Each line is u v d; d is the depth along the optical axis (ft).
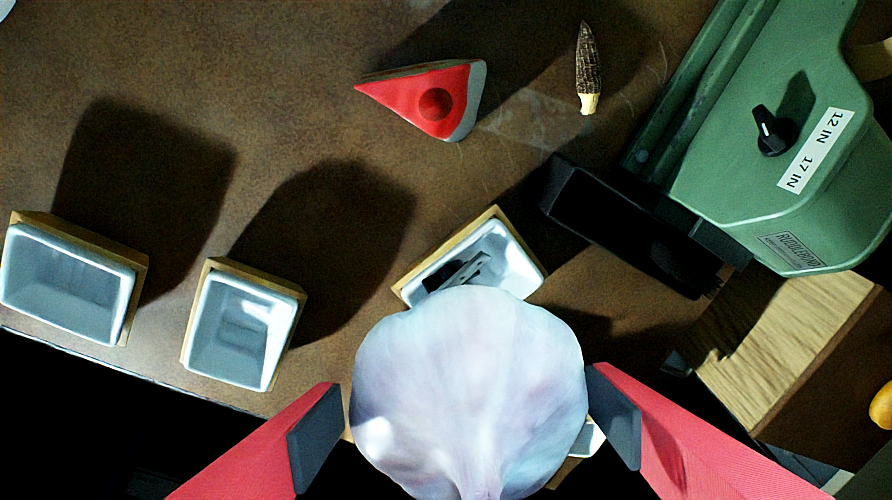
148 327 1.426
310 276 1.464
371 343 0.332
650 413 0.240
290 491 0.249
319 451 0.289
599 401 0.318
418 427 0.295
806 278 1.971
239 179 1.285
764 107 1.059
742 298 2.252
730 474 0.165
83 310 1.253
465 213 1.472
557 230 1.562
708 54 1.340
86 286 1.249
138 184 1.226
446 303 0.326
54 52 1.029
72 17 1.005
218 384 1.576
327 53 1.185
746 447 0.185
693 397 6.529
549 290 1.664
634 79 1.376
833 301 1.819
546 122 1.389
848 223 1.028
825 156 0.949
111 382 4.578
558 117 1.389
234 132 1.225
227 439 5.218
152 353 1.471
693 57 1.337
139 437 4.467
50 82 1.057
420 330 0.318
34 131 1.098
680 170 1.379
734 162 1.193
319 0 1.121
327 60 1.193
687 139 1.380
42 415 4.587
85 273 1.229
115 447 4.973
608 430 0.297
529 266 1.414
